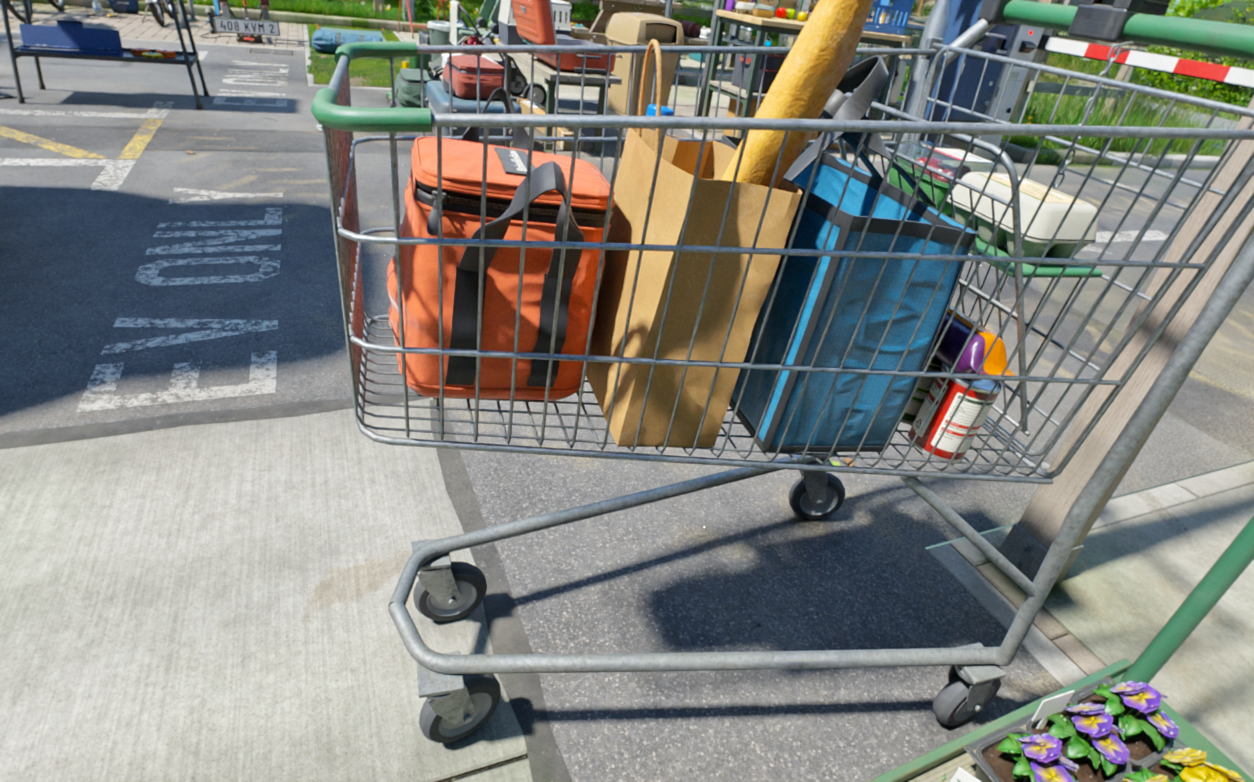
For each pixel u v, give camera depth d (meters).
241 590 1.200
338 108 0.481
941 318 0.770
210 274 2.221
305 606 1.189
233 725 0.998
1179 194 5.403
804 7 4.877
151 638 1.100
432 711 0.951
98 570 1.198
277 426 1.600
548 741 1.036
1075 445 0.862
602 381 0.808
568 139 0.903
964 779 0.656
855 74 0.782
